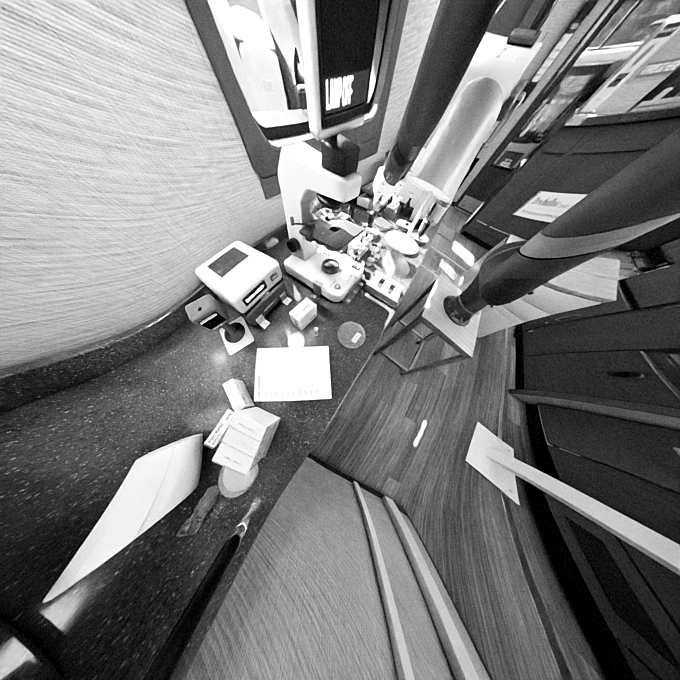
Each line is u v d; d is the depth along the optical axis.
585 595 0.991
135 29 0.238
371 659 0.386
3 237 0.232
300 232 0.333
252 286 0.324
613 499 1.041
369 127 0.595
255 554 0.342
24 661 0.237
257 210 0.412
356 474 1.034
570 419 1.215
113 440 0.293
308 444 0.345
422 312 0.712
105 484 0.275
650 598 0.901
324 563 0.410
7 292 0.250
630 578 0.922
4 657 0.237
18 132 0.218
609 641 0.957
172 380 0.340
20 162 0.221
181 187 0.278
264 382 0.363
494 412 1.371
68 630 0.243
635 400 1.083
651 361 1.150
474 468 1.145
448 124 0.345
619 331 1.282
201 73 0.269
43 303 0.262
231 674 0.280
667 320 1.226
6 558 0.258
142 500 0.223
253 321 0.399
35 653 0.239
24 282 0.249
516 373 1.598
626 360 1.183
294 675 0.310
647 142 1.832
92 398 0.314
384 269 0.590
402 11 0.546
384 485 1.021
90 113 0.229
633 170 0.241
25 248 0.239
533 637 0.931
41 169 0.225
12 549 0.260
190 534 0.257
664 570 0.901
